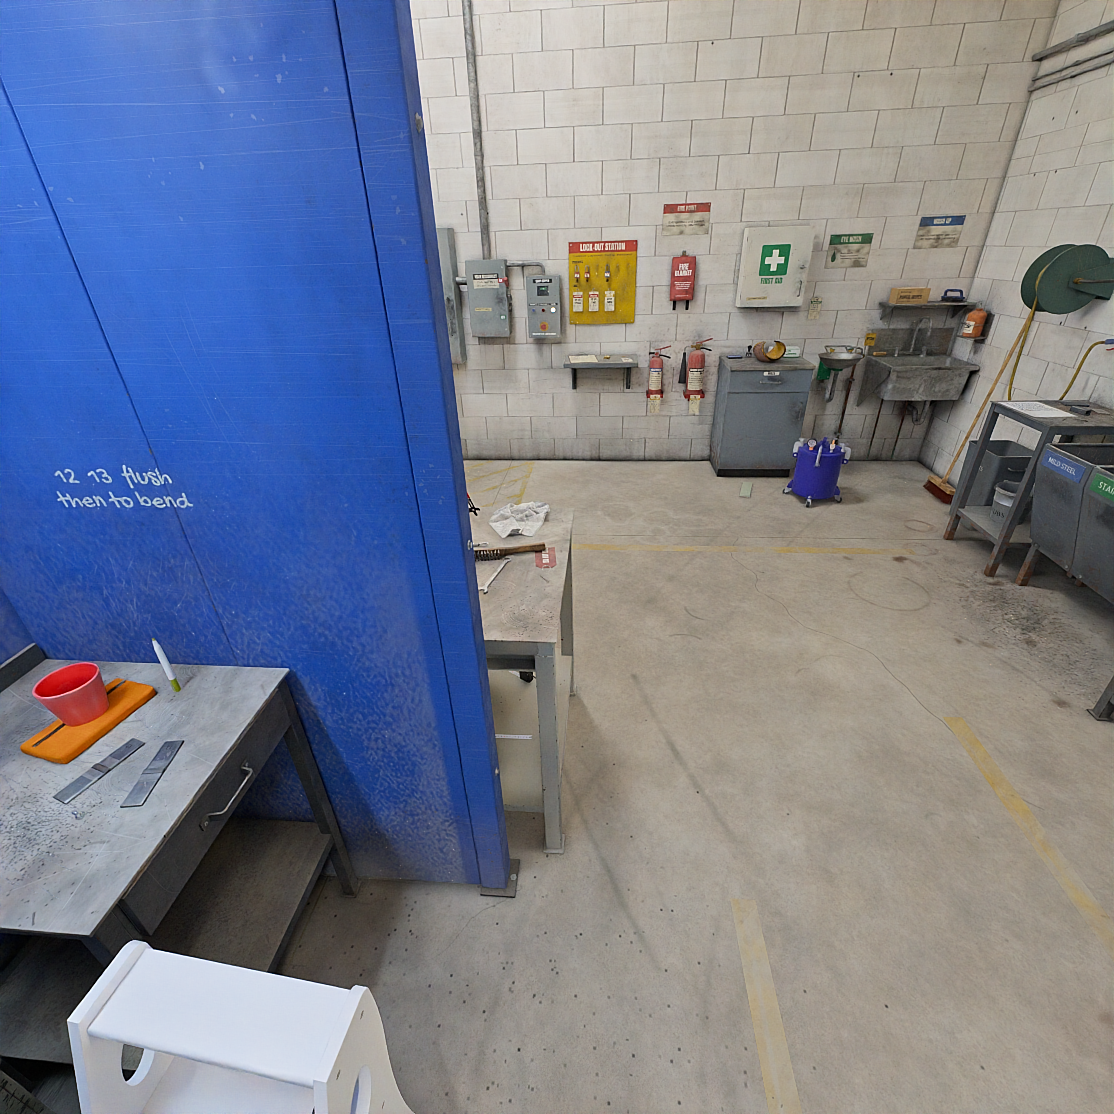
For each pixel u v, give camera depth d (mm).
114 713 1172
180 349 973
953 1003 1433
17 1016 1213
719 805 1952
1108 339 2898
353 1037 703
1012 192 3714
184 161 831
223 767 1094
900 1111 1261
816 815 1908
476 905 1682
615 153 3915
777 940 1574
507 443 5050
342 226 856
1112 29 2991
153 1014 722
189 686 1275
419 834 1627
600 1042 1386
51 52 780
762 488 4381
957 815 1891
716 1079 1318
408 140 786
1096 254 2905
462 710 1342
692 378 4484
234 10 739
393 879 1759
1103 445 2708
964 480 3391
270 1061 677
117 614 1299
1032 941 1552
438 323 923
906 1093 1287
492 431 5007
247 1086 823
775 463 4454
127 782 1047
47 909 847
